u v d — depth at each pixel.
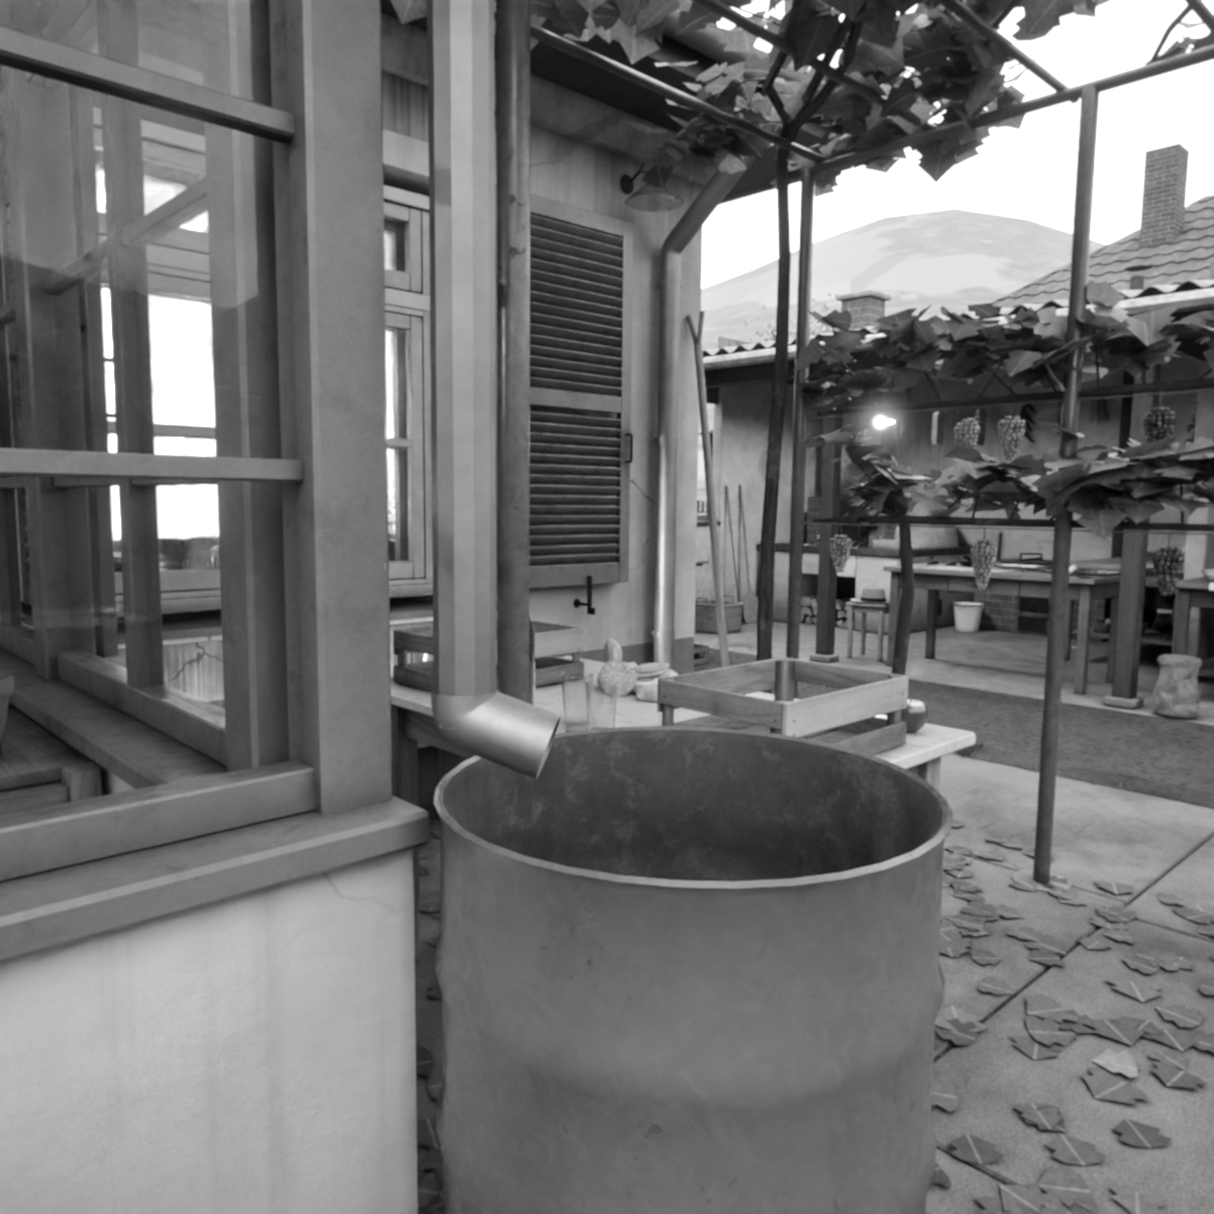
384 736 1.094
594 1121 0.866
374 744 1.086
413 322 3.572
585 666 2.725
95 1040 0.877
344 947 1.048
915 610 9.069
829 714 1.660
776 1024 0.841
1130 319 2.709
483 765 1.211
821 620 7.305
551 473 3.931
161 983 0.914
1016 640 8.627
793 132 3.262
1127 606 5.710
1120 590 5.733
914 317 3.308
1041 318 2.939
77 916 0.824
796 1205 0.867
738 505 9.678
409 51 3.317
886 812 1.192
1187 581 5.918
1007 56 2.661
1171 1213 1.631
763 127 3.450
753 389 9.683
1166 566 2.716
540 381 3.832
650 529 4.435
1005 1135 1.829
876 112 3.106
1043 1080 2.006
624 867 1.391
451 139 1.005
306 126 0.975
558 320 3.865
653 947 0.832
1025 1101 1.934
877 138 3.324
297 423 1.033
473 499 1.050
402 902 1.095
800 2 2.391
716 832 1.382
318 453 1.011
